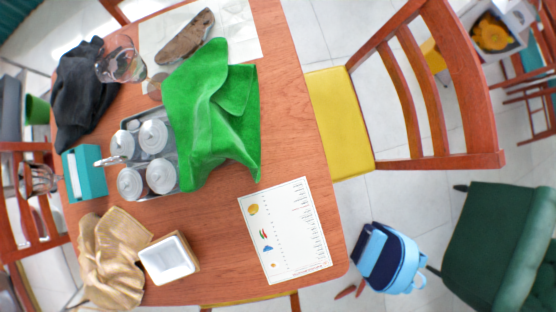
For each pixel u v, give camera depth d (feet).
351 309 3.806
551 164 3.913
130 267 1.409
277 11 1.497
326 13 4.023
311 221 1.438
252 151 1.449
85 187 1.252
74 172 1.272
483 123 1.055
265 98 1.472
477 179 3.902
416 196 3.892
